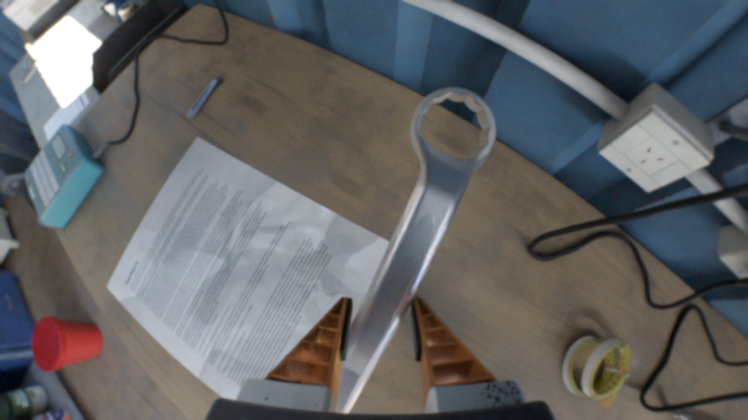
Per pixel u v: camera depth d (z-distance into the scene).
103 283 0.339
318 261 0.351
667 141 0.176
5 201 1.371
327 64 0.448
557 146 0.335
